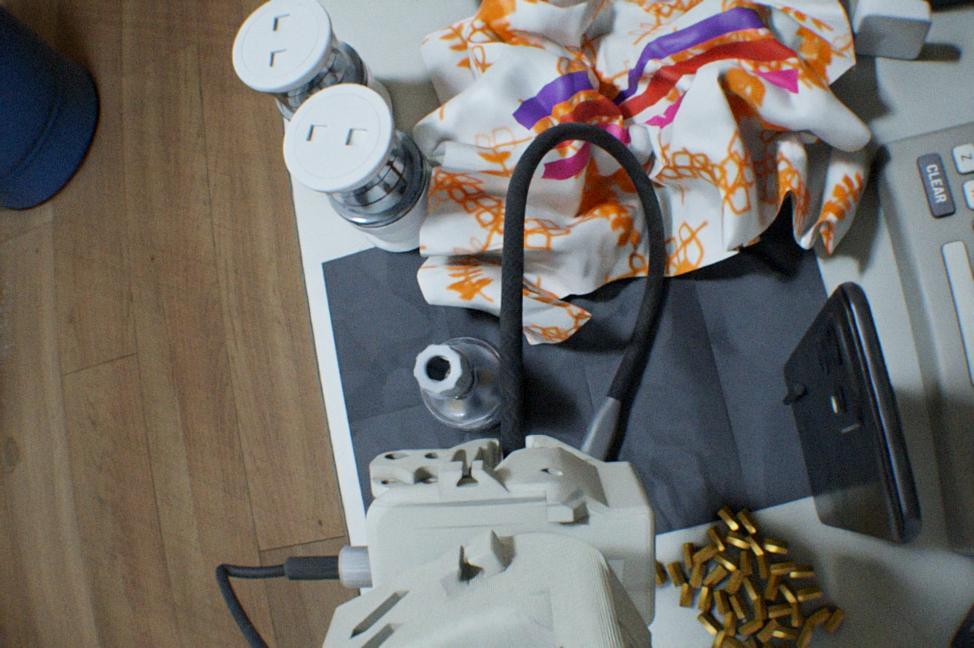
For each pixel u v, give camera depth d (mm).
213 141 1539
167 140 1566
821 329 254
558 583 150
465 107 372
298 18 368
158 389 1471
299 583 1350
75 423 1501
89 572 1441
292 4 370
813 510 368
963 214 344
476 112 371
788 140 362
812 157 393
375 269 434
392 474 203
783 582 360
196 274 1494
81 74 1585
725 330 391
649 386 394
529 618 146
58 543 1467
